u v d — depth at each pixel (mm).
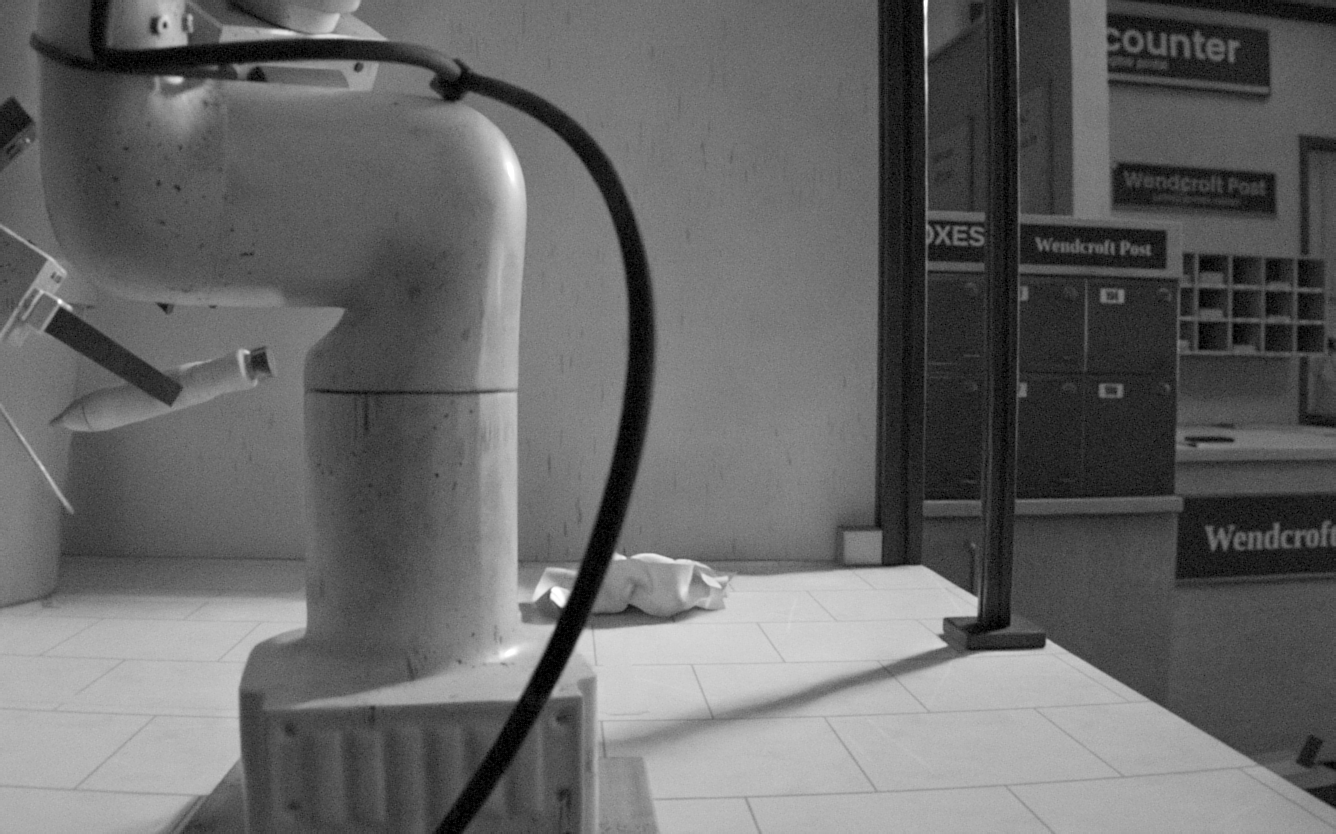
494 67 1200
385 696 393
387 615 421
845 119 1225
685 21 1207
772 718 686
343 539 424
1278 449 2858
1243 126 5033
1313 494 2882
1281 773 1375
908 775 587
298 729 377
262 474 1193
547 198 1203
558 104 1200
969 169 3762
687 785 574
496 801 392
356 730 381
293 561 1181
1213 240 5034
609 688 746
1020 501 2618
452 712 389
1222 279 4763
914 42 1182
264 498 1194
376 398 418
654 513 1223
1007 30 854
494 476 439
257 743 394
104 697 685
